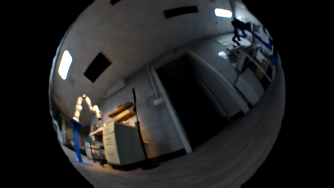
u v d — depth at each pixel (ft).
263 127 0.472
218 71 4.704
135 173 1.596
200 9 4.353
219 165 0.711
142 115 5.081
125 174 1.394
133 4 2.856
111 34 4.334
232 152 0.830
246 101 3.025
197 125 20.770
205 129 19.305
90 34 2.970
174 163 2.165
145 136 4.248
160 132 4.105
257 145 0.315
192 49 6.910
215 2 2.928
